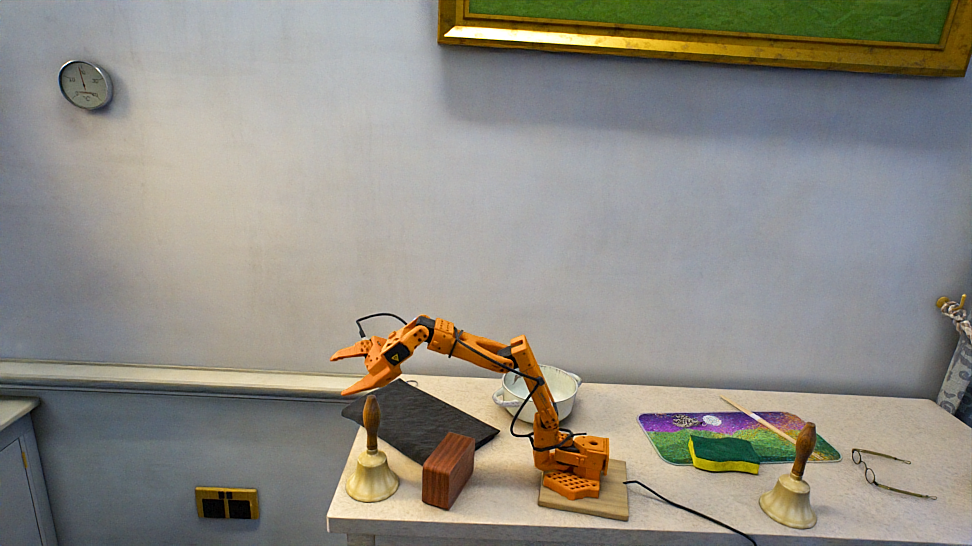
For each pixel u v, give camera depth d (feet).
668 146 3.737
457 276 4.003
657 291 4.056
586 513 2.829
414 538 2.823
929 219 3.912
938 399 4.175
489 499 2.899
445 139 3.707
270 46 3.518
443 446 2.916
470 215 3.868
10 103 3.608
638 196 3.839
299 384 4.153
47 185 3.771
